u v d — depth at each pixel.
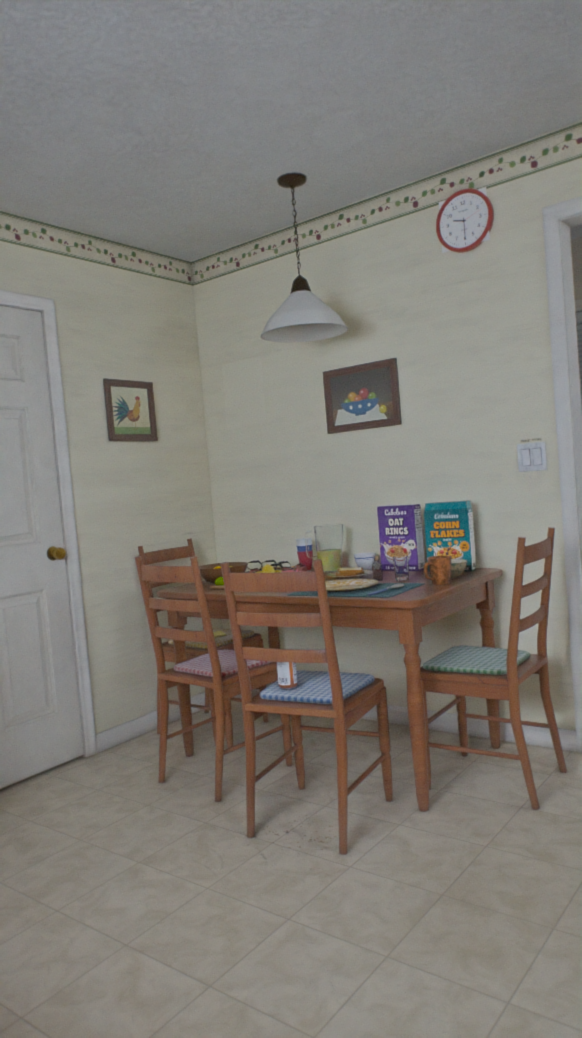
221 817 2.611
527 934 1.819
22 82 2.193
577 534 2.864
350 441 3.478
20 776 3.087
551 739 2.996
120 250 3.619
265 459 3.807
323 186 3.146
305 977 1.728
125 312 3.630
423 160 2.968
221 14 1.955
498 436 3.034
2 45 2.010
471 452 3.112
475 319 3.051
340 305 3.447
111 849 2.440
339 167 2.969
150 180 2.945
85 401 3.420
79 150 2.645
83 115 2.408
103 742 3.415
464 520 3.007
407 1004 1.612
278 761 2.636
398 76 2.329
